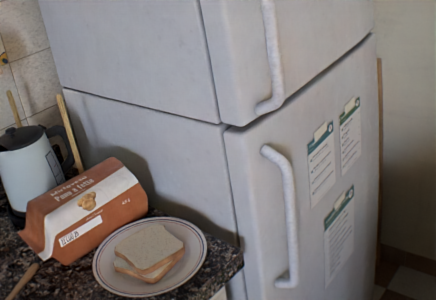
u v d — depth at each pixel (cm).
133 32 77.0
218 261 67.6
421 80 128.3
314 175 79.5
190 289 63.0
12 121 106.4
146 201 82.8
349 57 86.0
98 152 104.5
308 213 80.1
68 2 90.7
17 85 106.6
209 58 65.8
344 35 83.2
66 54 99.4
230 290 82.2
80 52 94.0
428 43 122.9
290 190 65.7
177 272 66.0
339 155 86.6
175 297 62.0
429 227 140.3
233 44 61.3
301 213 78.1
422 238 143.8
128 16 76.5
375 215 109.4
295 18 70.2
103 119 96.6
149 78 78.1
